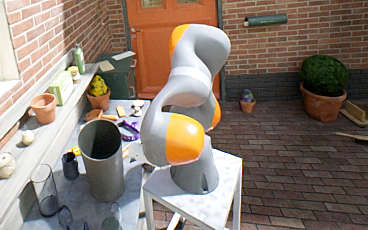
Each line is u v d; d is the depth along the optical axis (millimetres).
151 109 613
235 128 2172
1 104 959
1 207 632
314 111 2007
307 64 2040
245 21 2401
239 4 2412
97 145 1069
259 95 2482
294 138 1873
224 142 2028
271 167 1657
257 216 1333
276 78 2392
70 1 1836
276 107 2328
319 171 1521
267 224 1274
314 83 1955
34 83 1223
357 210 1214
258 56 2424
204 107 891
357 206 1235
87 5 2225
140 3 2878
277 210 1339
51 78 1356
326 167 1536
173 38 839
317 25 2174
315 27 2184
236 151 1894
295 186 1461
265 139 1947
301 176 1522
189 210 858
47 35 1423
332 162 1560
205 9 2624
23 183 720
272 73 2400
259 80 2459
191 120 559
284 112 2225
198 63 702
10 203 646
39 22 1354
